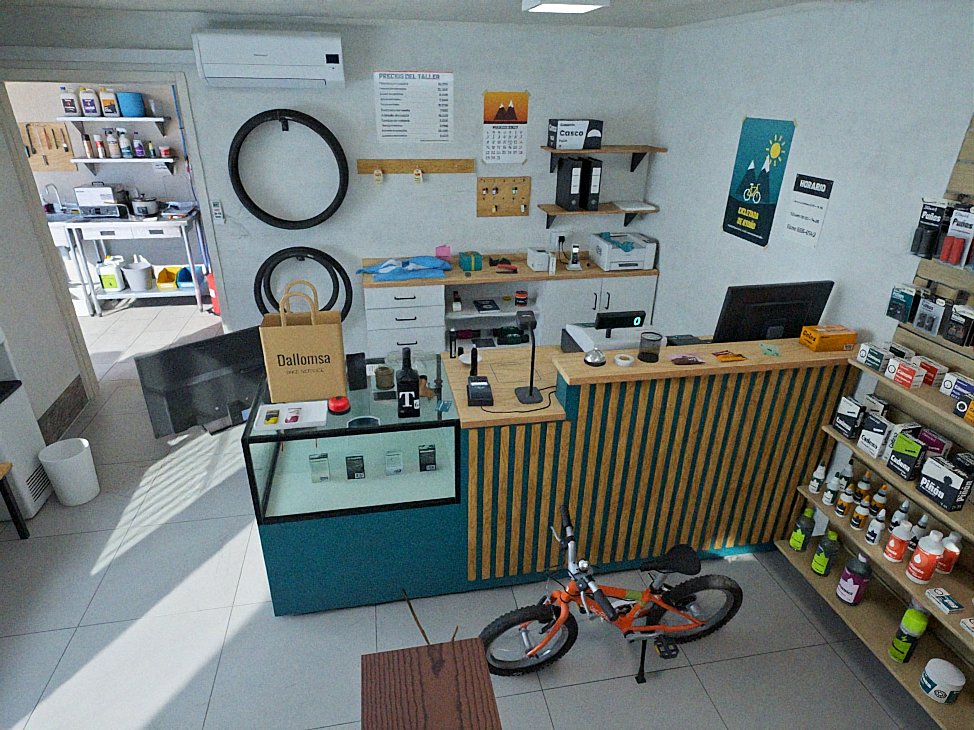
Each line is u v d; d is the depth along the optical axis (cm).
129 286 574.5
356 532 233.1
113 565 273.6
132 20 327.7
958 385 193.4
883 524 213.5
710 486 256.0
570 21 344.2
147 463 346.5
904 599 230.0
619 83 389.1
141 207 545.4
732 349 236.4
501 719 209.4
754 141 301.5
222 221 378.5
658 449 242.9
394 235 405.3
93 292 546.9
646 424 236.2
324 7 297.0
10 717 208.5
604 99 391.7
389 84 364.1
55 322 373.0
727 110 322.1
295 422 210.7
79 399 395.6
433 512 235.8
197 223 581.6
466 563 251.1
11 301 327.6
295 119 346.0
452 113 377.9
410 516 234.6
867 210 236.5
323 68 336.6
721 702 216.4
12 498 279.0
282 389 226.2
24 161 355.6
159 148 543.5
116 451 357.4
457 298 413.4
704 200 349.6
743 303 244.6
